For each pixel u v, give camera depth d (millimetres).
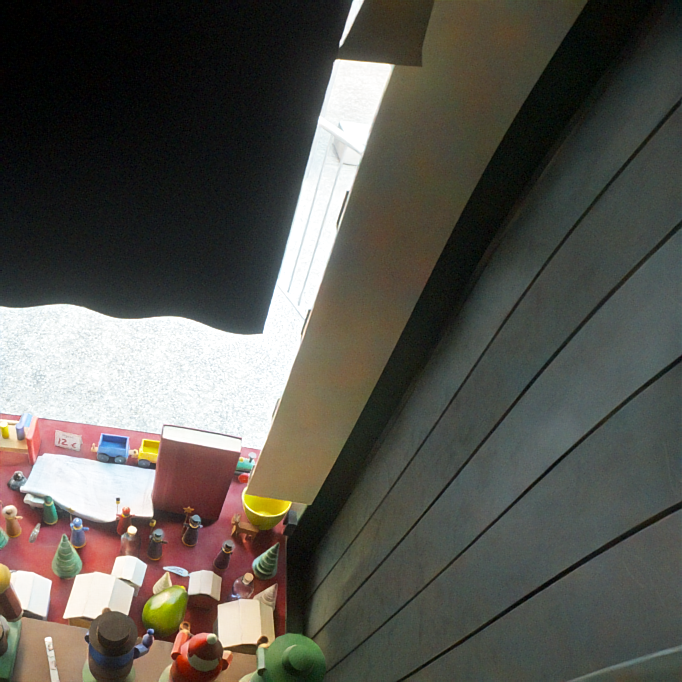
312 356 687
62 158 375
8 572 608
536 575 402
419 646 586
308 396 746
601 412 354
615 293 353
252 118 319
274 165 339
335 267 573
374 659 704
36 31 301
